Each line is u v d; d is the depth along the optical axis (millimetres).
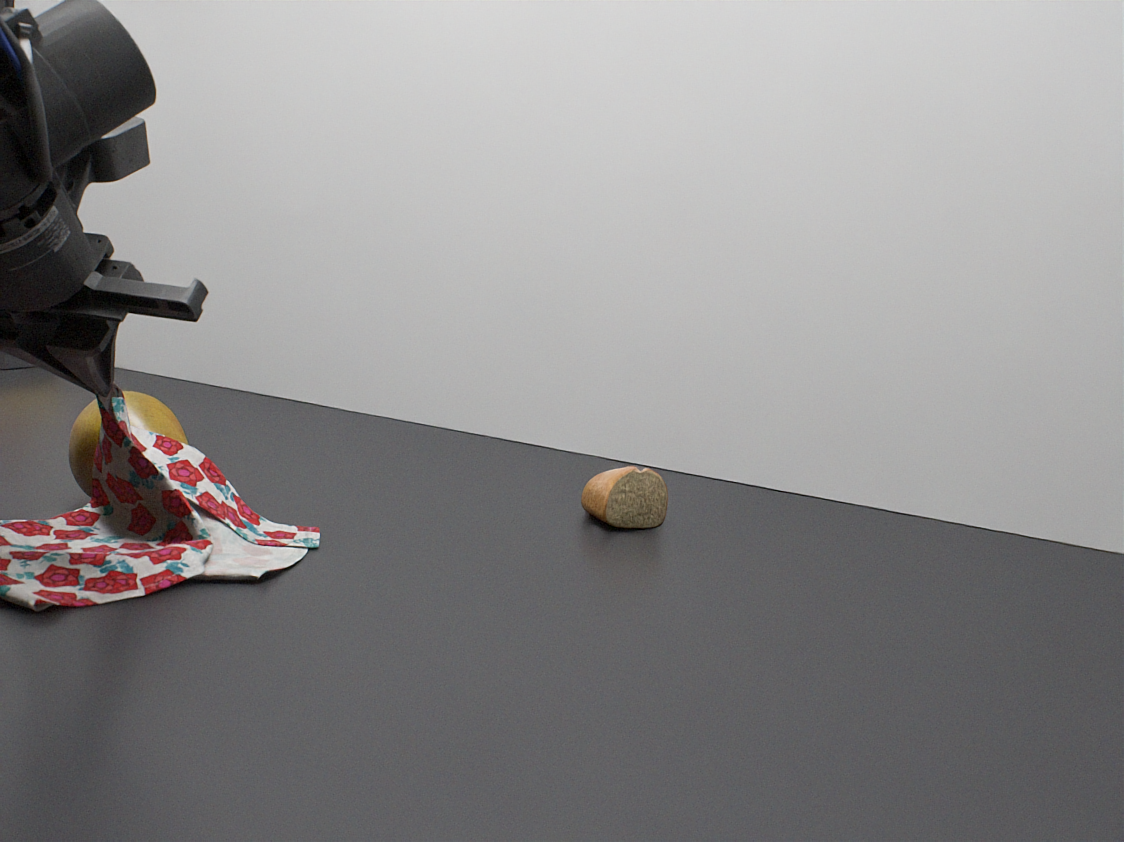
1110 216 870
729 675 616
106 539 744
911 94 926
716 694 591
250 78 1232
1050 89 879
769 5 970
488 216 1117
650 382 1059
